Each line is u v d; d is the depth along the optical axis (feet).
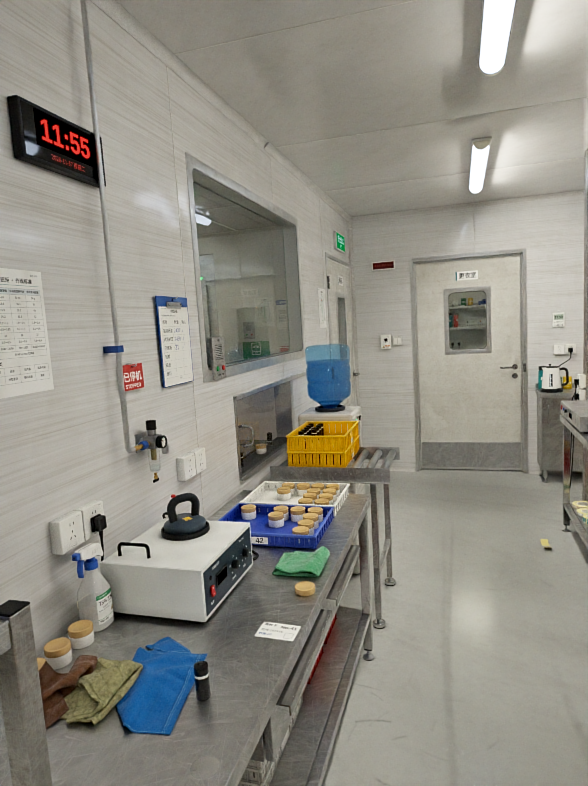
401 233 16.885
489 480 16.255
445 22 6.152
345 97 8.029
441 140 10.243
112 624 4.682
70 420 4.802
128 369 5.574
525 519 13.028
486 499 14.595
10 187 4.214
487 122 9.432
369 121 9.047
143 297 5.957
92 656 4.083
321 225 13.840
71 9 4.932
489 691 7.161
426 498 14.967
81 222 5.000
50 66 4.660
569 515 11.540
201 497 7.176
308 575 5.347
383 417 17.825
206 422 7.367
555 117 9.391
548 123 9.671
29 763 2.023
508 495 14.812
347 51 6.673
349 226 17.264
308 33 6.209
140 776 3.054
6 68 4.202
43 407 4.495
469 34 6.446
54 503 4.594
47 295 4.567
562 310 15.897
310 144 10.025
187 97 7.032
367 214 16.885
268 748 3.775
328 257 14.459
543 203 15.660
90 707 3.573
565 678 7.328
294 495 7.871
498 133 10.043
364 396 17.911
